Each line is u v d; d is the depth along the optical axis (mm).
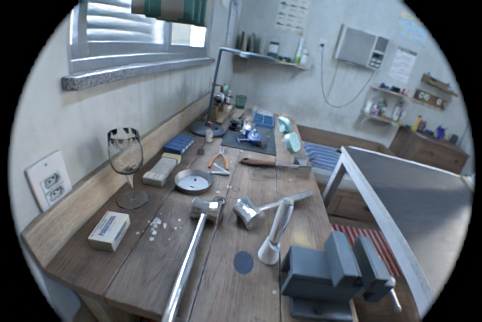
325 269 329
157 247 412
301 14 1798
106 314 447
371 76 1932
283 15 1824
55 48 275
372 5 1654
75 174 396
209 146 850
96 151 449
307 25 1846
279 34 1922
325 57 1971
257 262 422
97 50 429
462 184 911
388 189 711
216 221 473
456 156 1835
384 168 873
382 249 1671
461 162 1862
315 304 346
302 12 1788
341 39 1773
